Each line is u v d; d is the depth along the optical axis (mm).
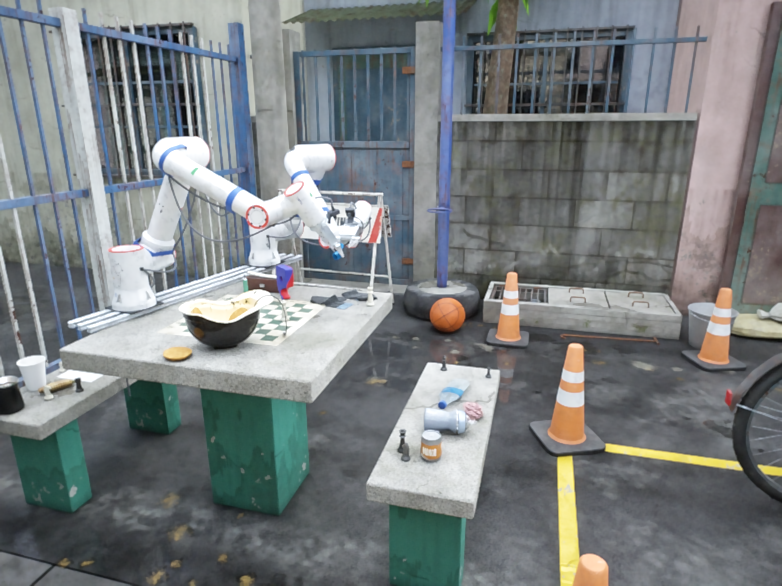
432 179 4312
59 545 1872
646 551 1837
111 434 2544
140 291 1951
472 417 1820
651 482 2191
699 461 2325
